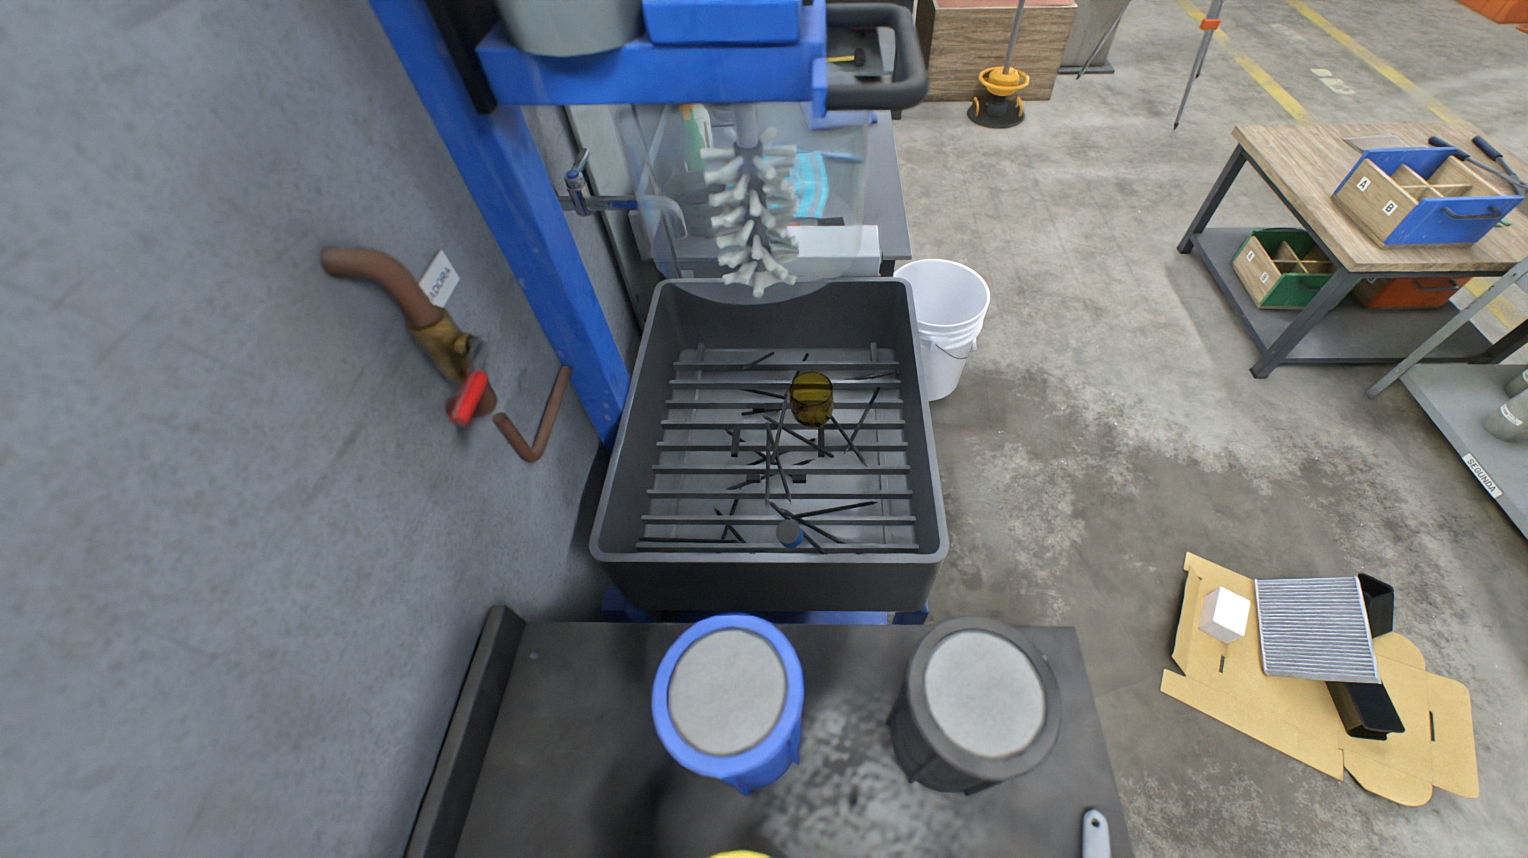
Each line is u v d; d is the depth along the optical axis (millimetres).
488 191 620
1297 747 1316
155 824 362
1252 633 1468
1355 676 1280
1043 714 462
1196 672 1414
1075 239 2457
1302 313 1778
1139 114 3095
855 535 991
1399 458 1774
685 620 1339
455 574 659
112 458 340
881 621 1329
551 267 700
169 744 370
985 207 2610
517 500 794
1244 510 1677
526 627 721
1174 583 1551
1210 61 3467
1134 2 4057
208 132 394
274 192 441
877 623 1327
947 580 1568
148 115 358
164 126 367
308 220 470
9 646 297
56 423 315
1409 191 1593
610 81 520
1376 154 1631
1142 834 1226
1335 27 3732
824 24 549
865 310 1165
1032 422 1881
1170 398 1932
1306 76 3325
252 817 424
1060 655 689
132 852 350
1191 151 2862
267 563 435
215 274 398
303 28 466
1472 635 1458
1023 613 1511
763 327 1206
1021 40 2973
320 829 481
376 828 542
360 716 523
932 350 1710
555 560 908
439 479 632
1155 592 1537
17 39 300
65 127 319
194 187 385
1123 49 3593
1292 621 1419
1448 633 1462
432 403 621
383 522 551
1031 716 460
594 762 631
